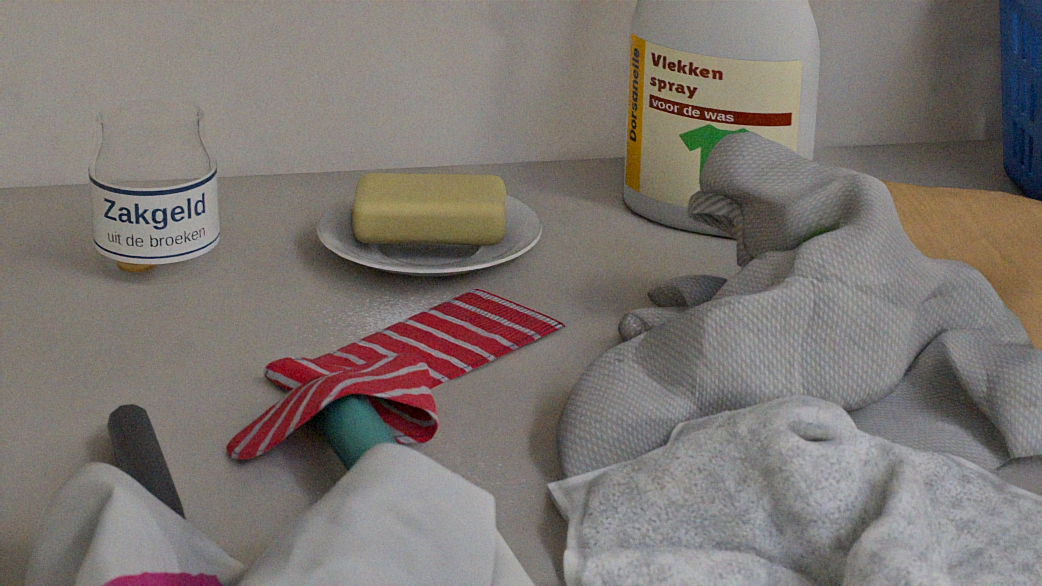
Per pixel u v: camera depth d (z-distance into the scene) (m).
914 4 1.309
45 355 1.067
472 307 1.116
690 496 0.884
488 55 1.278
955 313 1.018
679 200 1.205
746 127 1.175
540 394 1.038
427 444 0.993
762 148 1.046
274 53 1.256
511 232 1.181
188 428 1.003
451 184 1.168
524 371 1.059
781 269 0.984
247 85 1.261
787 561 0.878
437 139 1.294
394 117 1.284
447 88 1.282
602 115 1.305
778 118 1.172
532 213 1.191
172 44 1.244
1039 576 0.861
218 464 0.974
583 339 1.091
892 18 1.310
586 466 0.956
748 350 0.960
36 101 1.245
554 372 1.059
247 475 0.966
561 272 1.162
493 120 1.295
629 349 0.993
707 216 1.086
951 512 0.902
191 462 0.975
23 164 1.258
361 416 0.949
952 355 1.003
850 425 0.902
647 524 0.891
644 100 1.199
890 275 0.974
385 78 1.273
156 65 1.248
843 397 0.981
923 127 1.343
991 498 0.945
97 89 1.248
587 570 0.824
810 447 0.861
